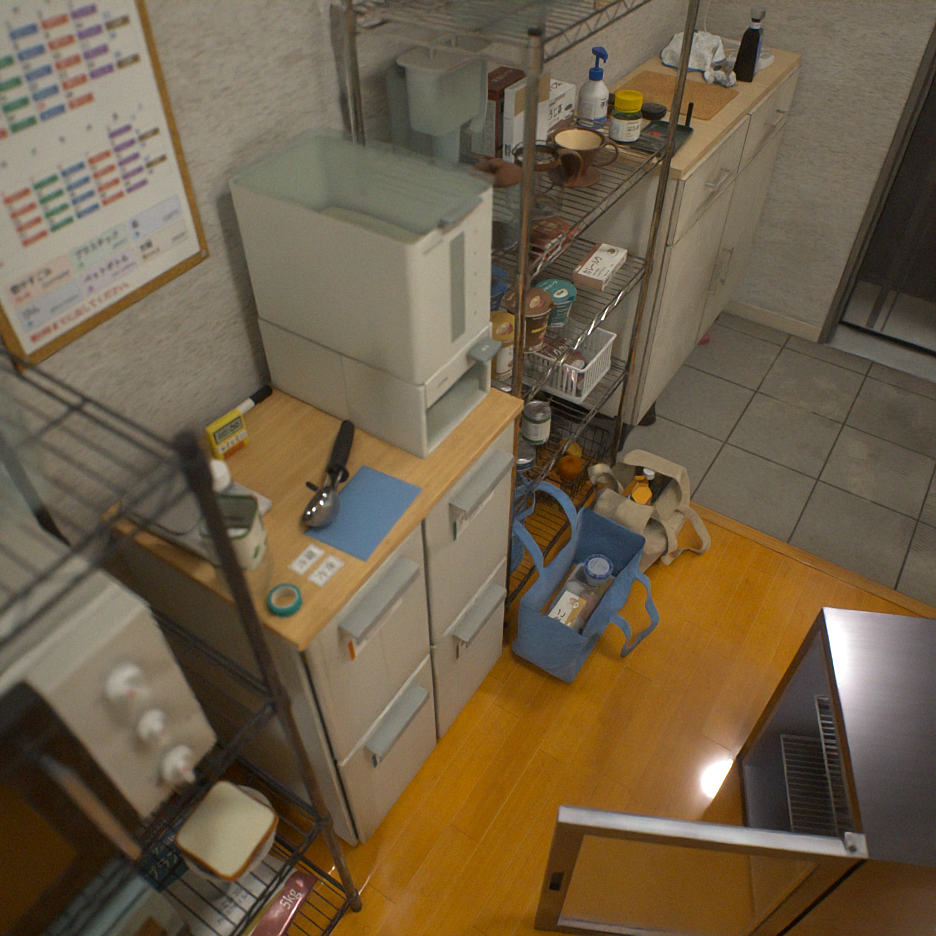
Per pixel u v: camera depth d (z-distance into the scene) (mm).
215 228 1182
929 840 1095
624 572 1931
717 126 1949
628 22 2091
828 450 2504
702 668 1968
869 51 2246
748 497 2365
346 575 1110
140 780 783
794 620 2064
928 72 2230
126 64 945
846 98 2355
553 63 1841
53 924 928
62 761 673
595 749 1823
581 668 1969
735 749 1821
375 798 1565
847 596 2116
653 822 1124
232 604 1084
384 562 1168
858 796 1140
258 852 1169
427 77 1275
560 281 1671
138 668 698
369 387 1226
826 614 1358
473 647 1717
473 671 1792
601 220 1988
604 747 1826
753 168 2327
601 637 2031
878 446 2517
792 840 1105
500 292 1638
